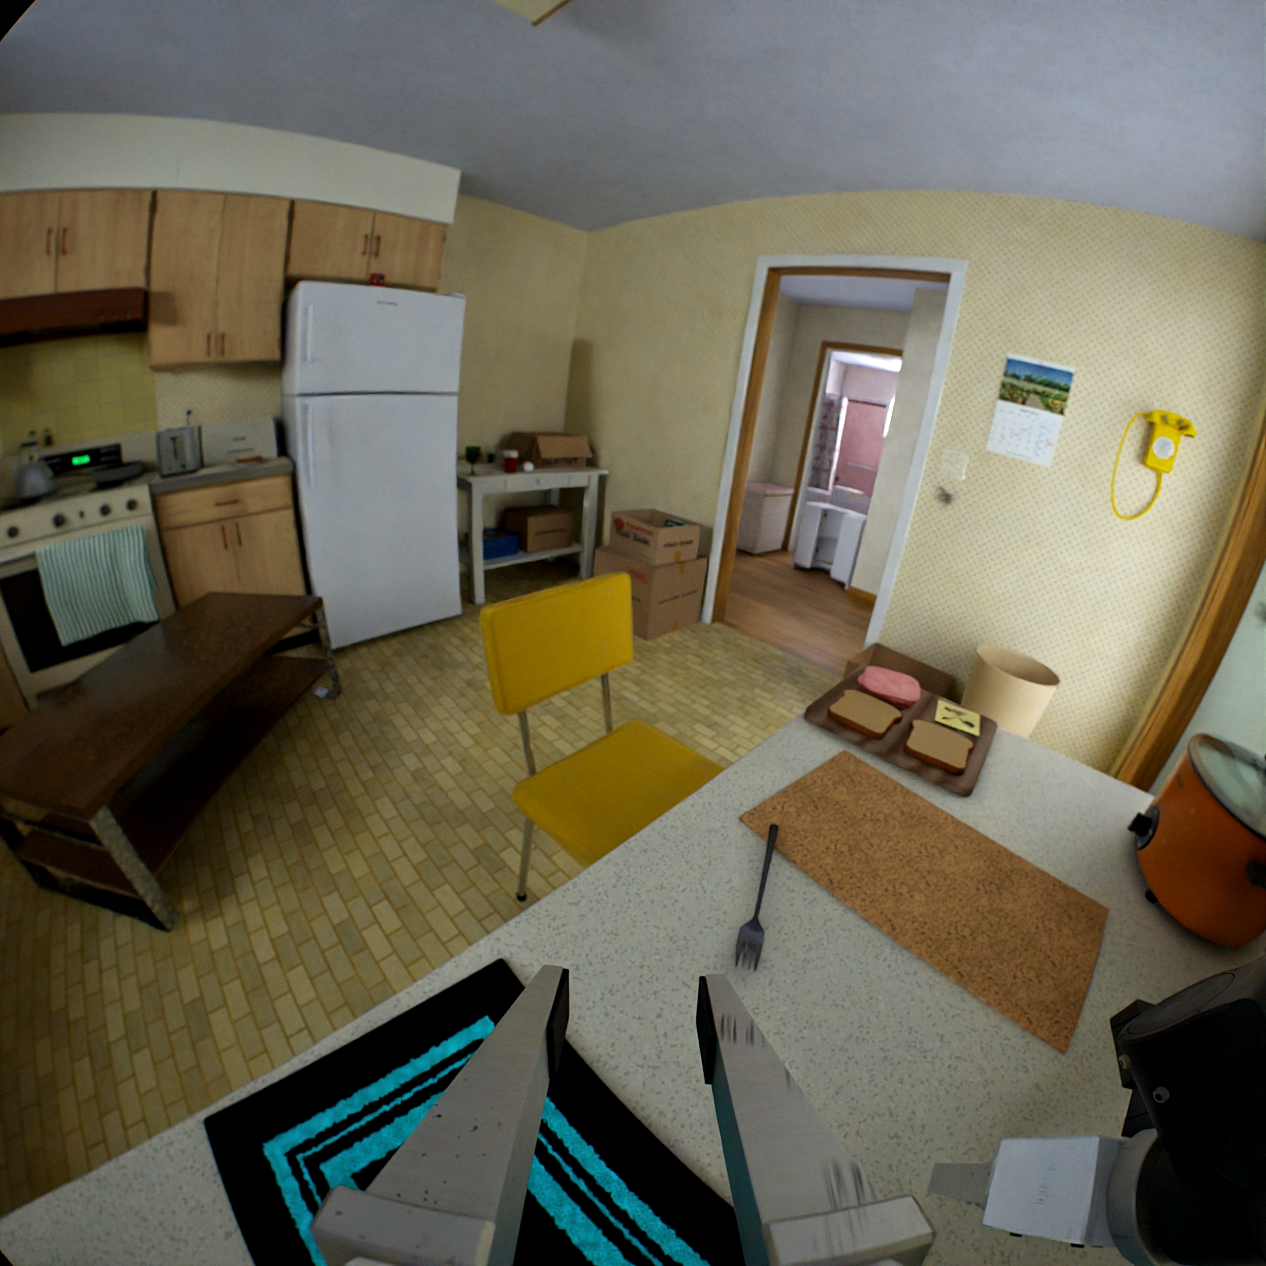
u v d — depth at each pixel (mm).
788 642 2939
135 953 575
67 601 855
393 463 1856
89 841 518
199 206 884
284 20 450
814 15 738
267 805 1126
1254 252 997
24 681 759
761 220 2065
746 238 2143
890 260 1800
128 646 939
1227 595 1306
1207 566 1467
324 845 1090
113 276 741
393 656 2036
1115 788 751
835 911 481
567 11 729
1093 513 1687
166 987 562
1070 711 1936
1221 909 417
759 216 2062
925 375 3124
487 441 2877
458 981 329
